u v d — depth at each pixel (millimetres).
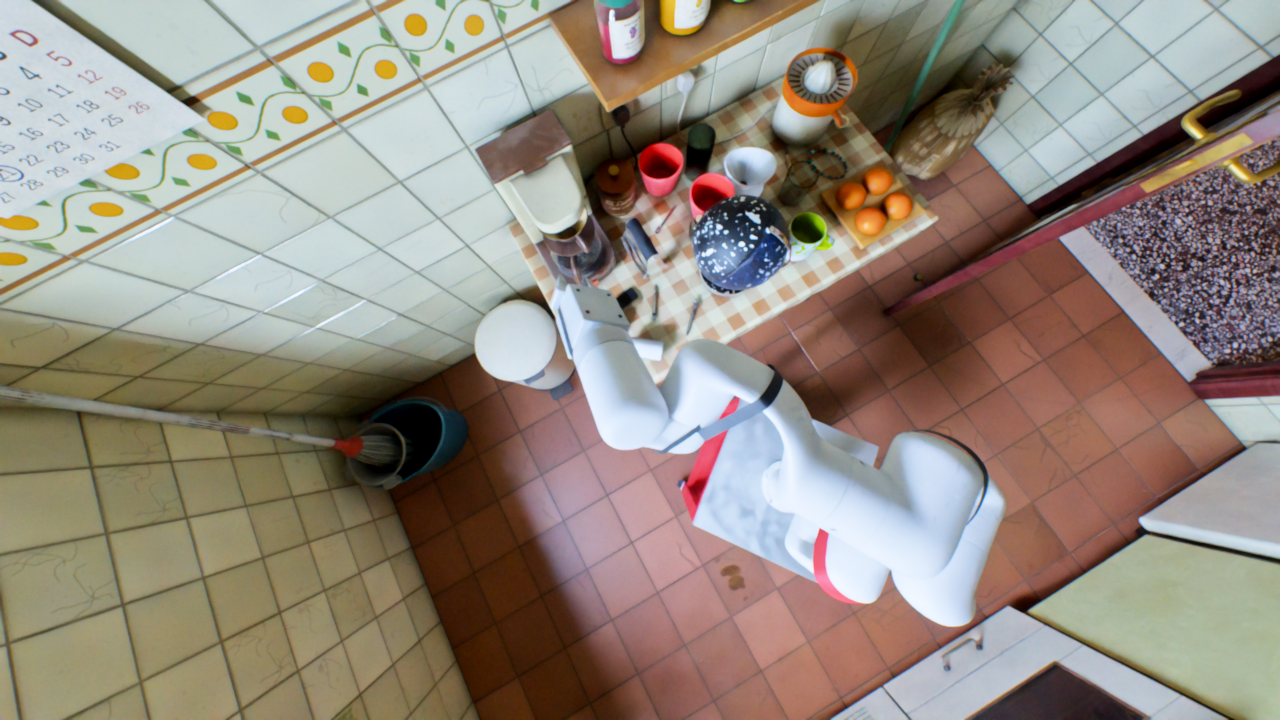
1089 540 1536
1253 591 1103
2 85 441
